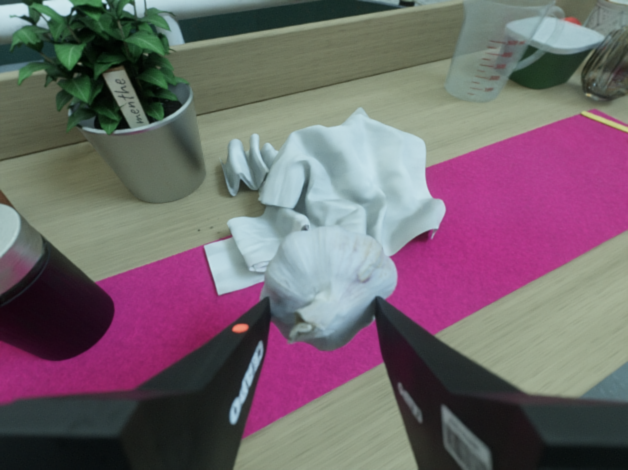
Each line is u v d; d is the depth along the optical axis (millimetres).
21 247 164
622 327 248
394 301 257
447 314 250
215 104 438
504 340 240
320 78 482
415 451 87
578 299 263
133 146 264
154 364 224
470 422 59
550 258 285
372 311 123
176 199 332
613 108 462
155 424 53
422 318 248
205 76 405
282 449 196
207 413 71
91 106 244
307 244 121
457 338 241
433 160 381
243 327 97
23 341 191
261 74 436
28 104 345
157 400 53
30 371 220
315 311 97
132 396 53
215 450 76
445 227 308
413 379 85
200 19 2507
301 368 223
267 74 440
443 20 504
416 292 262
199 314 248
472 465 59
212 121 432
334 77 492
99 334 231
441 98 477
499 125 431
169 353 229
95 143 266
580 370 227
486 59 418
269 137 409
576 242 297
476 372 72
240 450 195
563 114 450
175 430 59
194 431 66
